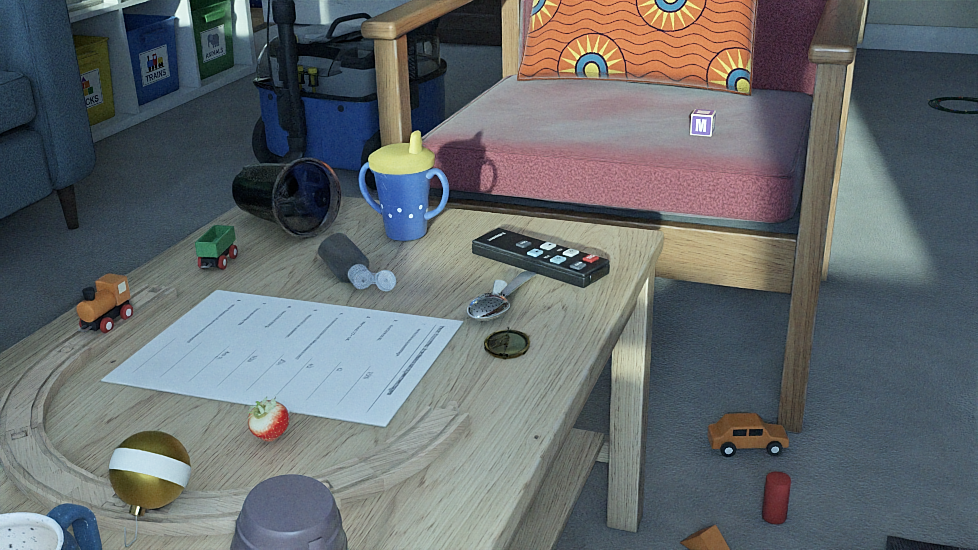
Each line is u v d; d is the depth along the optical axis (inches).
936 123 126.28
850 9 63.93
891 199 103.45
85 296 41.63
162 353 41.28
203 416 37.15
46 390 38.12
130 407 37.82
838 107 57.19
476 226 52.95
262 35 182.43
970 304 82.22
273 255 50.16
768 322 80.21
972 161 113.30
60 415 37.43
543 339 41.83
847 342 77.05
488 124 69.43
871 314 81.04
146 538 31.06
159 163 118.91
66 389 39.09
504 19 86.67
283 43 101.97
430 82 111.06
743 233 62.60
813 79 79.12
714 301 83.71
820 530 57.64
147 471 30.37
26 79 89.22
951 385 71.22
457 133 67.93
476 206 67.86
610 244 50.46
